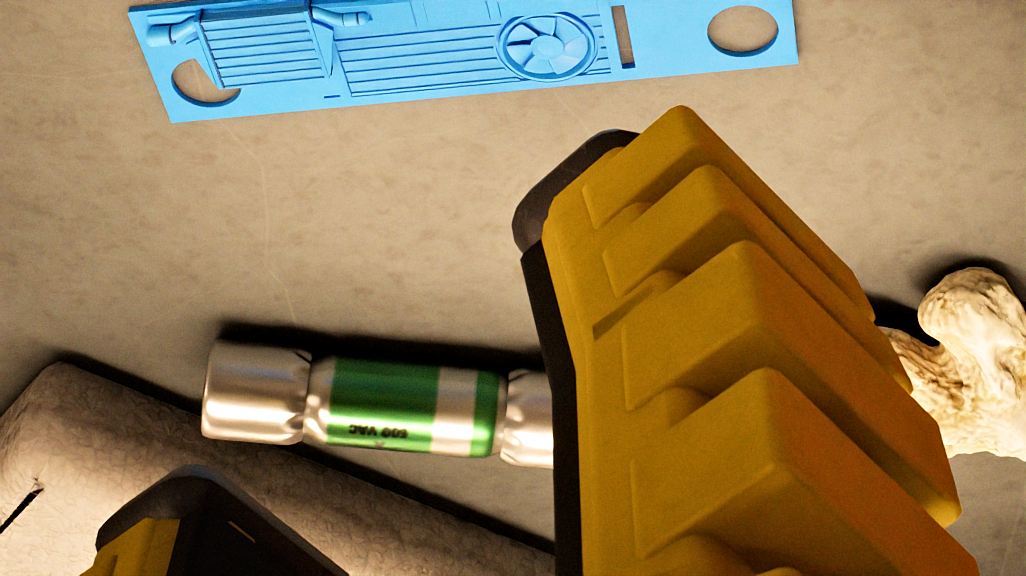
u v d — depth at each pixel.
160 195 0.263
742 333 0.134
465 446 0.277
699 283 0.141
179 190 0.262
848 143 0.257
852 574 0.126
